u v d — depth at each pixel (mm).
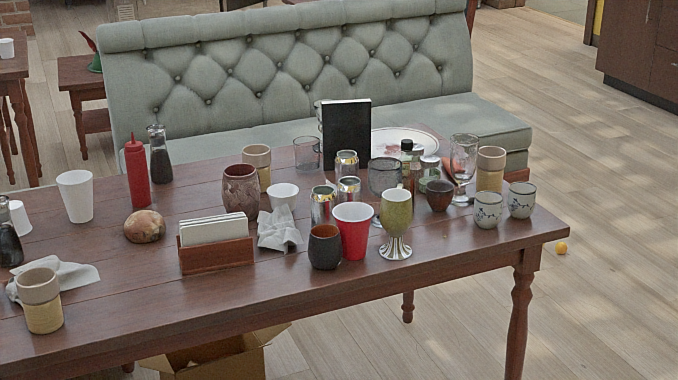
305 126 3493
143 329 1609
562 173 4011
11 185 3966
